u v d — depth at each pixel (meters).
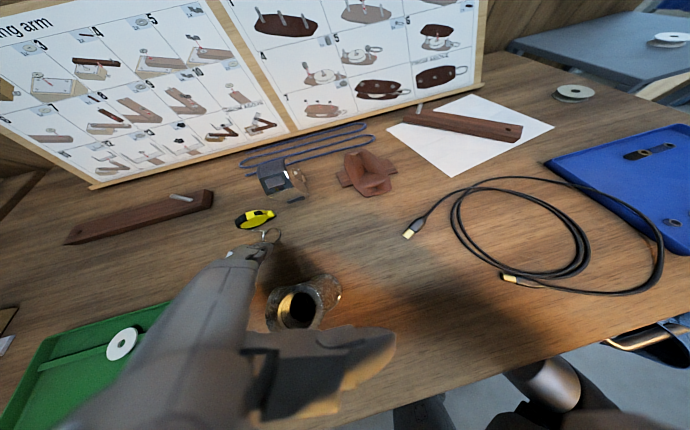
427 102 0.415
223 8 0.267
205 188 0.347
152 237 0.296
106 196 0.371
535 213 0.237
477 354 0.169
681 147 0.262
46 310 0.248
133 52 0.276
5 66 0.259
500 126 0.315
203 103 0.332
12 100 0.281
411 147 0.338
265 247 0.195
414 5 0.307
